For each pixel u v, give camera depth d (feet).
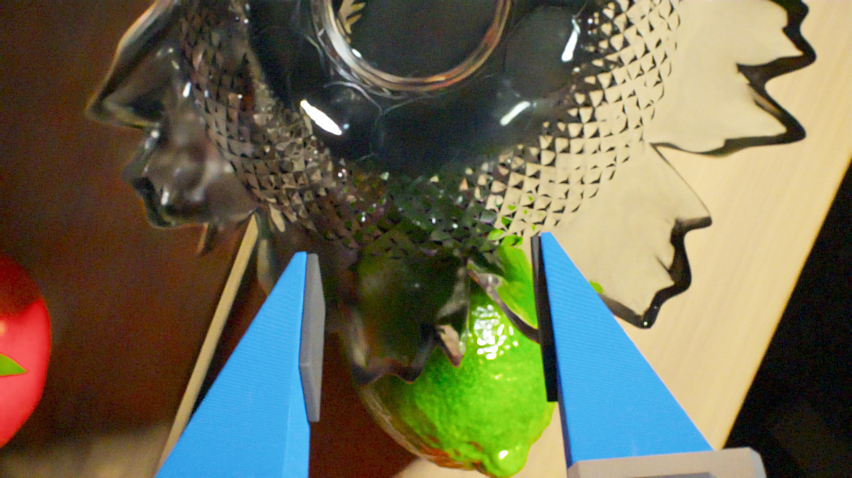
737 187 1.478
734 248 1.491
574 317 0.911
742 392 1.528
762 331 1.512
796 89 1.463
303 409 0.921
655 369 1.510
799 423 4.218
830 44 1.457
